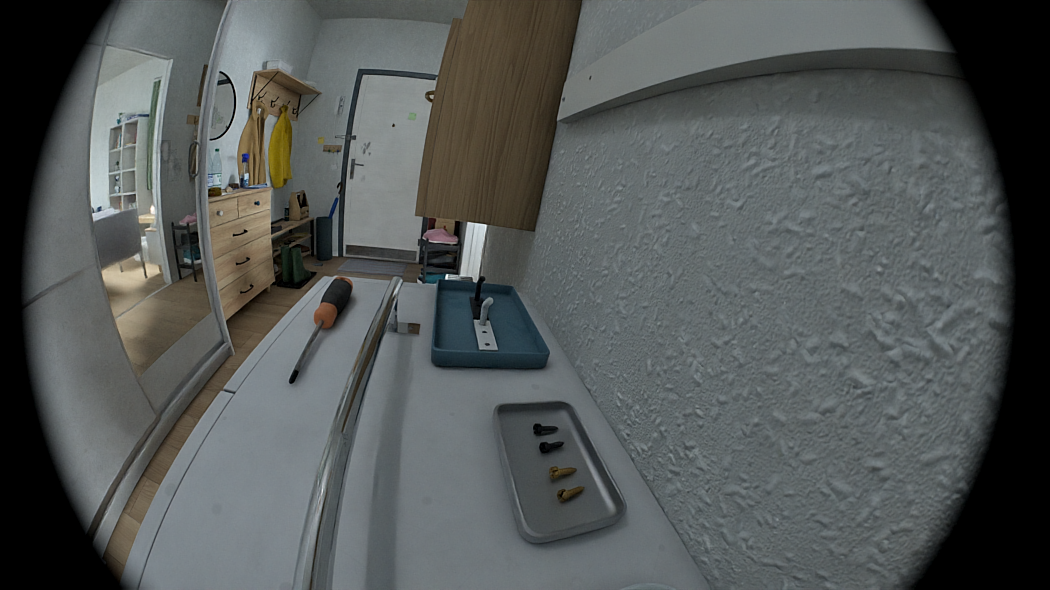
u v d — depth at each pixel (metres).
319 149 2.335
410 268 2.924
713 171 0.155
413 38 2.112
